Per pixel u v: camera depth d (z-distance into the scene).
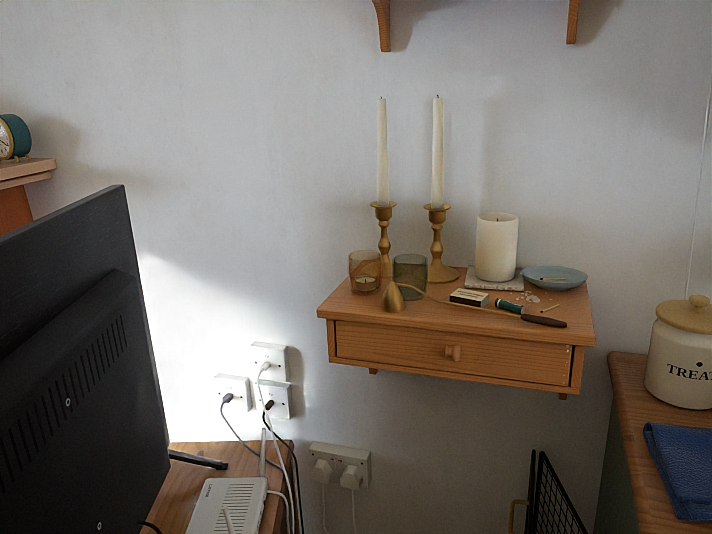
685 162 0.883
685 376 0.798
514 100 0.933
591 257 0.978
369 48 0.978
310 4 0.985
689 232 0.915
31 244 0.698
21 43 1.204
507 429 1.144
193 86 1.109
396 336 0.876
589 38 0.868
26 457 0.599
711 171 0.876
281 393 1.267
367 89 1.003
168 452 1.124
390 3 0.943
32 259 0.699
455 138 0.984
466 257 1.050
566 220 0.971
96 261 0.867
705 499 0.621
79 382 0.716
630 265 0.962
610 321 1.005
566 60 0.889
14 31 1.199
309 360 1.243
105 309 0.805
